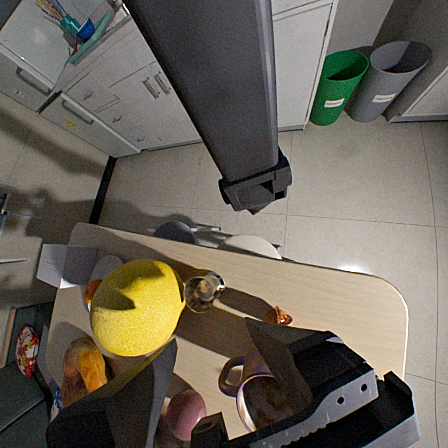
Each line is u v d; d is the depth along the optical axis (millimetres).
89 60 638
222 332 236
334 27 706
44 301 1273
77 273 361
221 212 1098
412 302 606
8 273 1039
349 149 852
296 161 964
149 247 336
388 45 587
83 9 753
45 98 913
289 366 64
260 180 119
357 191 795
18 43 658
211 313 250
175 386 245
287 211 922
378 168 774
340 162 859
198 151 1318
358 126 856
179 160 1387
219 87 61
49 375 852
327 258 787
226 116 74
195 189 1238
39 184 1193
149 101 900
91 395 56
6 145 967
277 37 508
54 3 727
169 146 1459
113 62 672
